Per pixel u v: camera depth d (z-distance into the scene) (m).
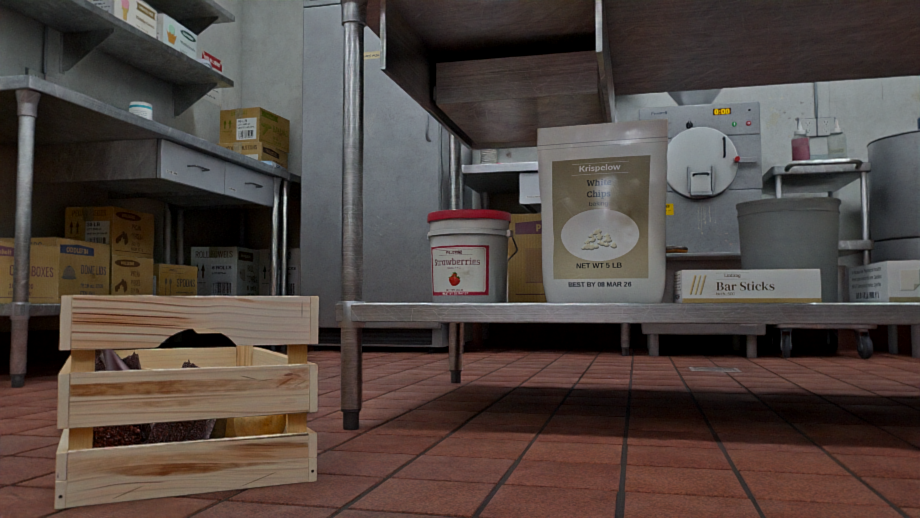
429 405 1.738
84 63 3.321
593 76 1.720
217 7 3.839
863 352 3.129
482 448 1.224
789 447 1.229
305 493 0.935
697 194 3.216
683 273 1.345
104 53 3.447
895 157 3.278
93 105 2.371
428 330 3.543
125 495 0.896
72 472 0.873
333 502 0.892
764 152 3.890
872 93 3.784
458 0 1.514
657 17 1.605
